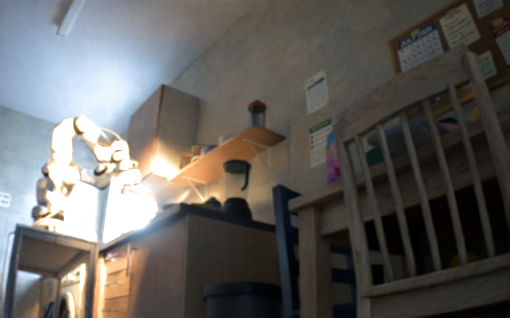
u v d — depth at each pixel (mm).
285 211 1360
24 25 3073
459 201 1126
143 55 3510
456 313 963
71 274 2850
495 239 1228
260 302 1363
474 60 699
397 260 1521
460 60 725
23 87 3863
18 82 3782
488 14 1437
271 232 1943
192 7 3019
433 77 761
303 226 1138
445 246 1298
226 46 3172
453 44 1550
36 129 4338
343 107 1993
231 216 1836
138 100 4131
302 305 1053
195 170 2647
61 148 2168
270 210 2216
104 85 3889
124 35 3272
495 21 1403
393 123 1724
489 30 1420
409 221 1281
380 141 845
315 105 2160
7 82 3771
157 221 1832
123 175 2747
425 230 1380
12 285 1637
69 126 2263
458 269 660
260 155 2425
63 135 2197
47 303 3153
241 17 3117
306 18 2437
